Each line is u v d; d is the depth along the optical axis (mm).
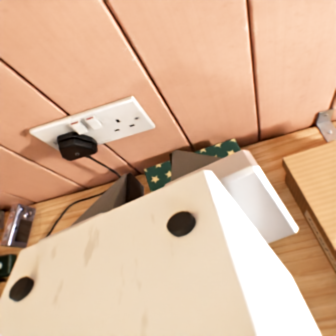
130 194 130
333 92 493
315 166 436
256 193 91
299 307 79
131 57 344
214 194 69
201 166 108
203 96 438
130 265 64
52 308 65
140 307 54
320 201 413
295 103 503
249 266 54
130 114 428
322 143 562
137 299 56
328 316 446
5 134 435
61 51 319
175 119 499
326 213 405
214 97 445
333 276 466
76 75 354
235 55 372
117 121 438
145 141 526
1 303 75
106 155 549
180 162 121
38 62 326
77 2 273
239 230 65
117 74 365
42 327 62
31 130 426
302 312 79
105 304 59
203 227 62
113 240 73
